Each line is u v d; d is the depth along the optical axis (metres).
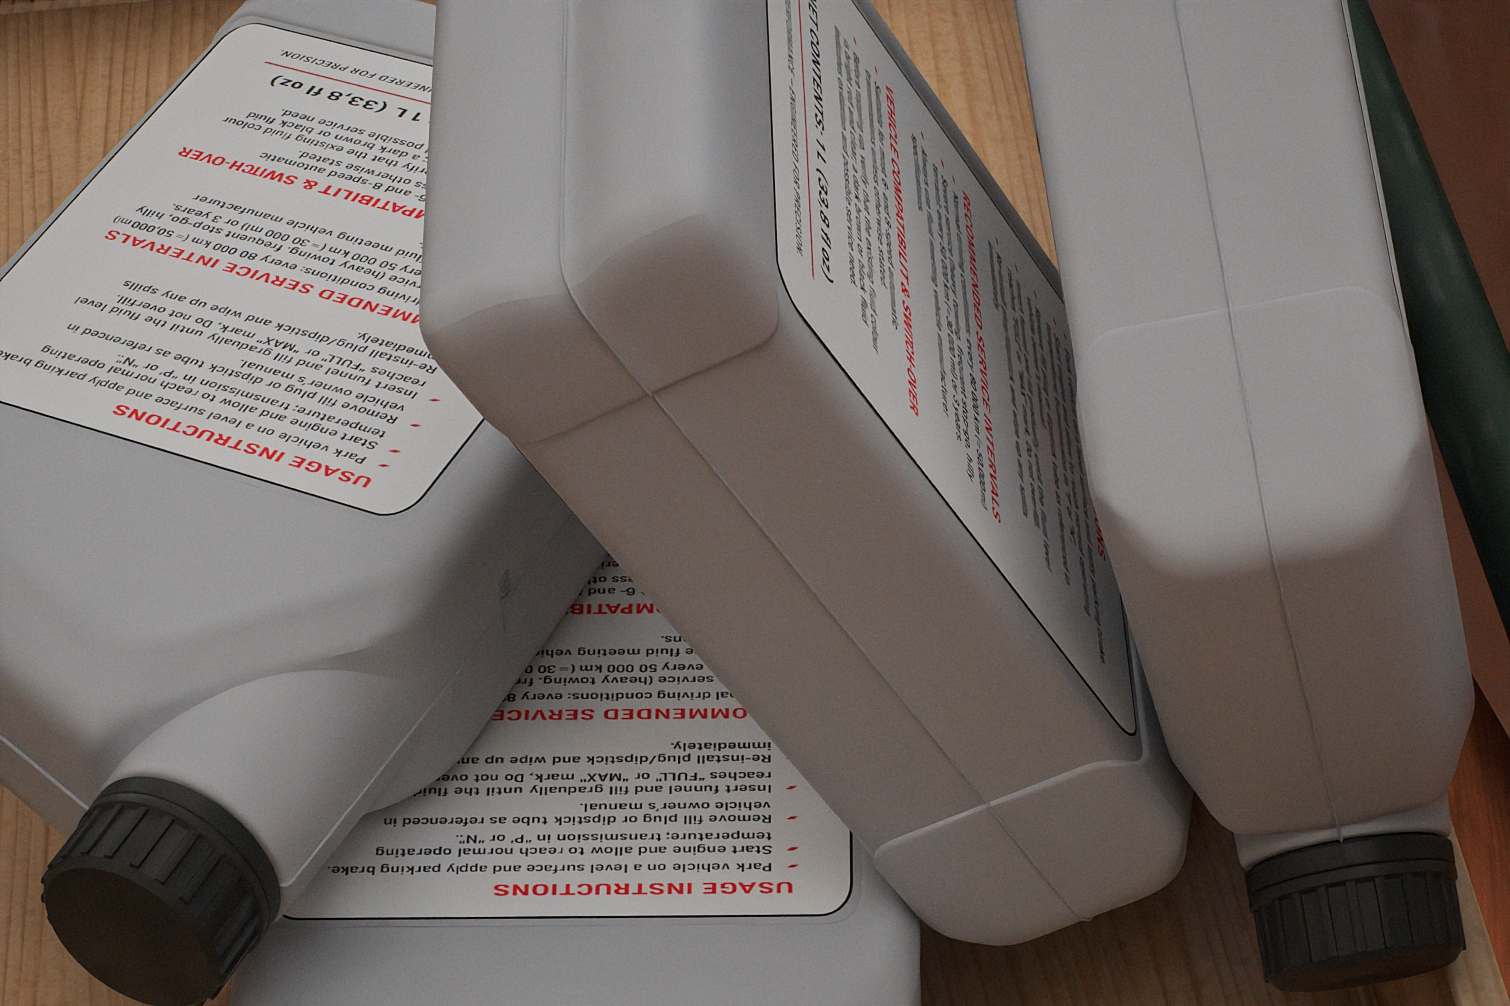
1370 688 0.734
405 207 0.870
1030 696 0.757
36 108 1.101
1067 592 0.773
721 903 0.806
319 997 0.786
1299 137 0.708
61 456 0.810
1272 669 0.727
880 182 0.760
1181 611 0.711
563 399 0.696
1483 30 1.586
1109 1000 0.866
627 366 0.690
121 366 0.832
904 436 0.717
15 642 0.780
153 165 0.882
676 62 0.693
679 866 0.813
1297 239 0.705
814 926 0.800
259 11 0.923
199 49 1.120
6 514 0.797
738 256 0.676
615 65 0.702
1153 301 0.708
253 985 0.789
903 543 0.726
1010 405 0.784
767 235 0.686
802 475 0.713
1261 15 0.714
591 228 0.679
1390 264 0.707
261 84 0.904
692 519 0.720
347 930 0.799
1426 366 0.824
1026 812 0.780
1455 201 1.654
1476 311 0.829
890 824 0.782
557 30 0.725
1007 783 0.775
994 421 0.770
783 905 0.805
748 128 0.698
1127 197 0.712
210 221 0.867
